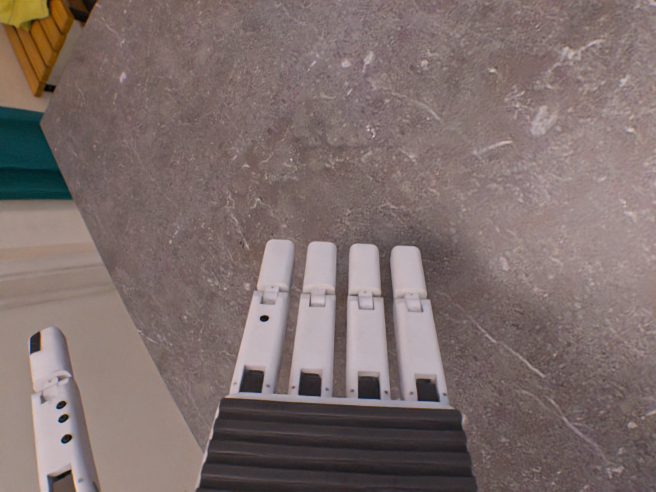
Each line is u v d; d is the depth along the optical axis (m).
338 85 0.285
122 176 0.419
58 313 1.000
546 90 0.220
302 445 0.117
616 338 0.212
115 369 1.011
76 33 1.657
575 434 0.226
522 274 0.235
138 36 0.391
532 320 0.234
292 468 0.111
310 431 0.119
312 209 0.304
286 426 0.120
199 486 0.106
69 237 0.964
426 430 0.120
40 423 0.135
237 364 0.152
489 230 0.242
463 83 0.242
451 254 0.255
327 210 0.298
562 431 0.229
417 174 0.262
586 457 0.223
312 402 0.132
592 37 0.205
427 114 0.255
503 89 0.231
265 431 0.119
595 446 0.221
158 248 0.398
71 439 0.129
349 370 0.152
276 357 0.155
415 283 0.187
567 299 0.224
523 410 0.240
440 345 0.263
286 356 0.328
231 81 0.334
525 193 0.230
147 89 0.389
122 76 0.408
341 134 0.287
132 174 0.410
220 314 0.362
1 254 0.843
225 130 0.341
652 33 0.191
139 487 0.871
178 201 0.377
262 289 0.189
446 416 0.125
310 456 0.113
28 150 0.924
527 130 0.227
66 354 0.166
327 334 0.163
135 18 0.392
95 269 1.035
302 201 0.308
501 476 0.249
